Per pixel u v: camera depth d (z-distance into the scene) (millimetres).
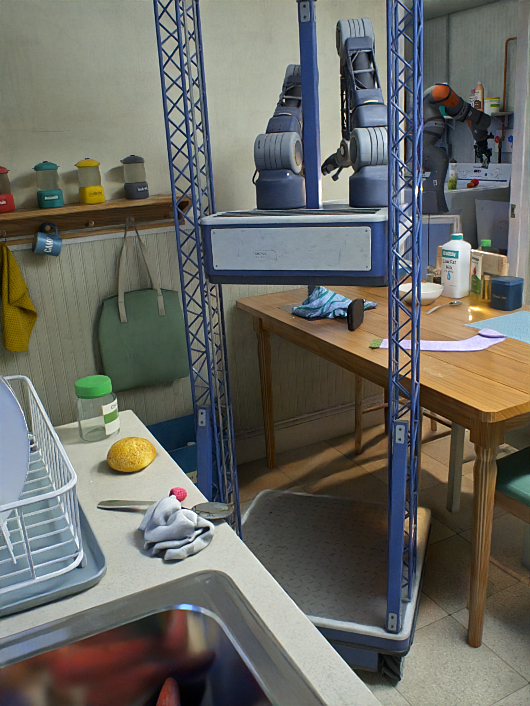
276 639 618
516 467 1768
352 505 2193
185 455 2437
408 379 1715
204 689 690
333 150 2744
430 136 4386
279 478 2770
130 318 2454
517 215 3397
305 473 2798
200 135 2471
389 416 1572
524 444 2045
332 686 564
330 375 3032
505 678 1684
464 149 5527
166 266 2542
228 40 2427
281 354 2882
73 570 739
